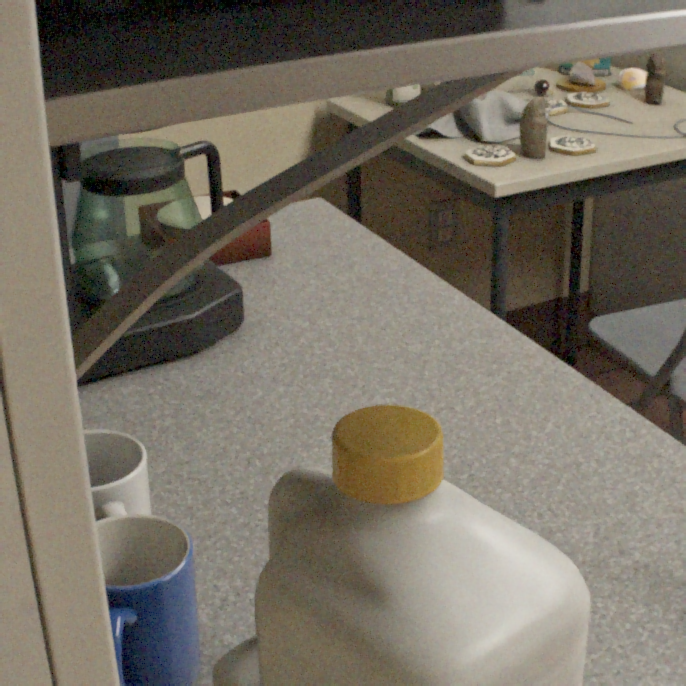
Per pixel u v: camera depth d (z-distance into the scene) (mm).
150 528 814
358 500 548
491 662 514
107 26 365
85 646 213
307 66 324
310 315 1293
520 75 2612
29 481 196
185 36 349
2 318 183
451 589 529
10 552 199
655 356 2187
